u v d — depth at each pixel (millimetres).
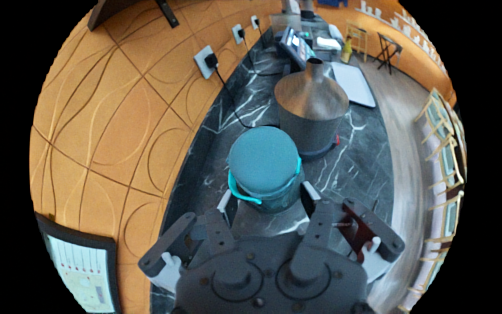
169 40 191
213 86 396
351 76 416
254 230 307
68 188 69
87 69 60
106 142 145
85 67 54
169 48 203
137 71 161
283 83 229
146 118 219
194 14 202
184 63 261
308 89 190
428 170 625
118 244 162
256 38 589
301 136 257
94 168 126
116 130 161
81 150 97
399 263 463
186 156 347
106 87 115
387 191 238
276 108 437
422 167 702
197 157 382
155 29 143
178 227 76
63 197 55
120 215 180
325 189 301
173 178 324
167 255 52
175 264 53
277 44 498
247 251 56
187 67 275
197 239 88
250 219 321
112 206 163
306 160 343
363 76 409
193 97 331
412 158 820
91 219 111
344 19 1211
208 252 308
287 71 489
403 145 928
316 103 189
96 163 130
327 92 182
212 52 324
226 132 447
